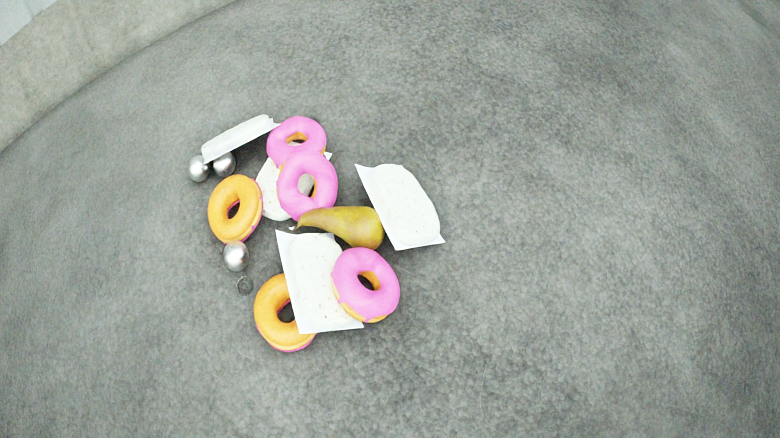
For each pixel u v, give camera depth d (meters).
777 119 0.898
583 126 0.800
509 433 0.518
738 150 0.804
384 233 0.632
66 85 0.814
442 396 0.546
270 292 0.572
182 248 0.644
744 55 1.056
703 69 0.959
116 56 0.875
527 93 0.838
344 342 0.582
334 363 0.566
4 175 0.710
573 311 0.608
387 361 0.570
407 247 0.617
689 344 0.568
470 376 0.561
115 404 0.501
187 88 0.831
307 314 0.538
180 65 0.871
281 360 0.564
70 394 0.493
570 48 0.929
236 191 0.648
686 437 0.486
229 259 0.598
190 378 0.539
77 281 0.597
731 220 0.696
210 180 0.713
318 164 0.646
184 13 0.930
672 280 0.630
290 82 0.835
